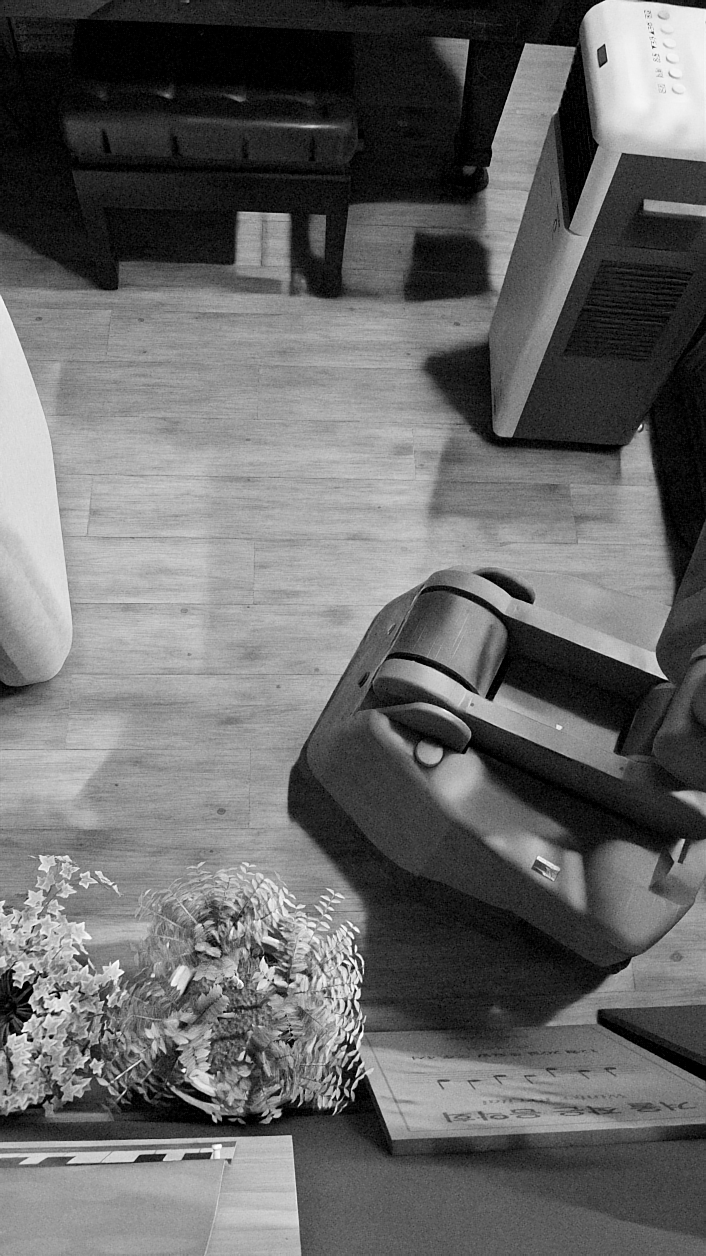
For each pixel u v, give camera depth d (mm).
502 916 1434
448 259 2207
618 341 1666
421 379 2057
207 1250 438
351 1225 618
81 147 1726
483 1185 753
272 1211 529
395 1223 620
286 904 1591
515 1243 552
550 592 1444
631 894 1269
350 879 1617
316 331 2087
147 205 1865
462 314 2142
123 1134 1179
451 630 1307
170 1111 1365
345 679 1623
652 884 1285
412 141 2361
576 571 1896
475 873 1358
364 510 1912
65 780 1644
